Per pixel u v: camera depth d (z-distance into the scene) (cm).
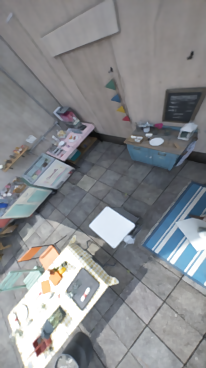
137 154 211.5
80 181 293.3
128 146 194.9
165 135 161.4
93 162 302.9
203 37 72.8
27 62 166.9
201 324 134.4
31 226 294.4
